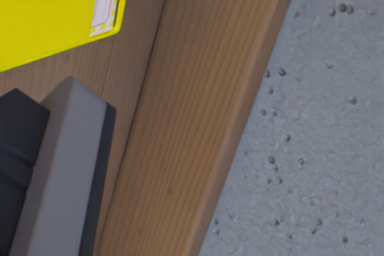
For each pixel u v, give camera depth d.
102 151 0.090
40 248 0.073
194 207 0.489
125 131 0.507
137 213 0.525
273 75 0.452
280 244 0.482
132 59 0.469
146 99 0.490
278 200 0.474
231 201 0.499
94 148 0.089
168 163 0.493
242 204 0.494
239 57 0.434
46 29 0.393
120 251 0.547
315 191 0.455
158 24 0.469
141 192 0.517
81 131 0.090
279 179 0.469
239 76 0.438
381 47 0.403
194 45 0.453
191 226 0.495
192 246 0.505
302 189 0.460
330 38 0.421
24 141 0.088
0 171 0.082
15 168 0.084
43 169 0.083
